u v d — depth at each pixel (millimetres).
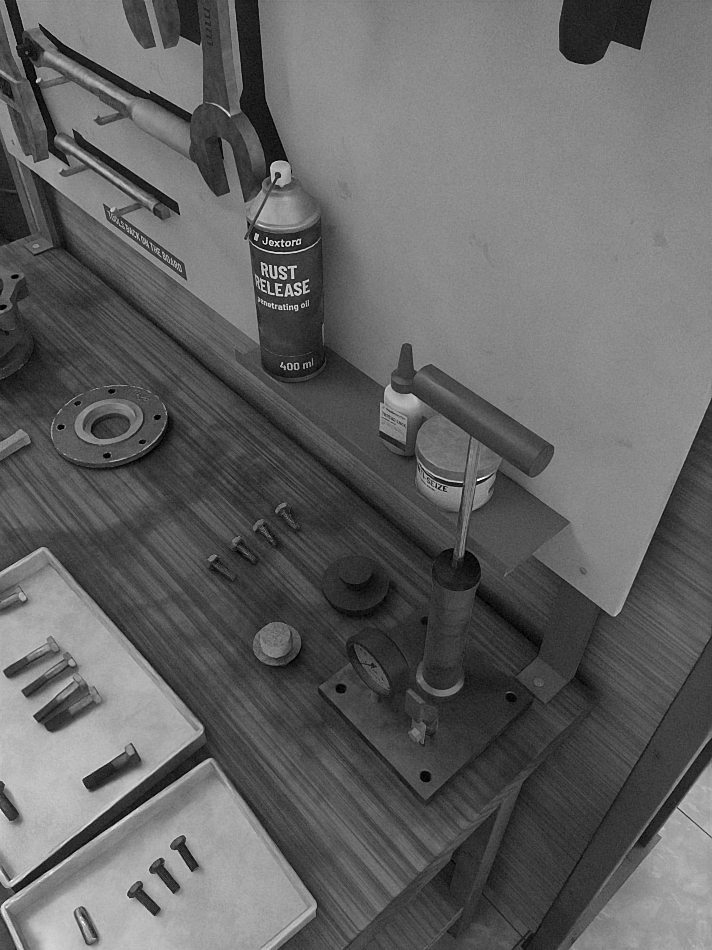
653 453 584
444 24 536
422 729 732
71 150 1047
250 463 1049
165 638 872
